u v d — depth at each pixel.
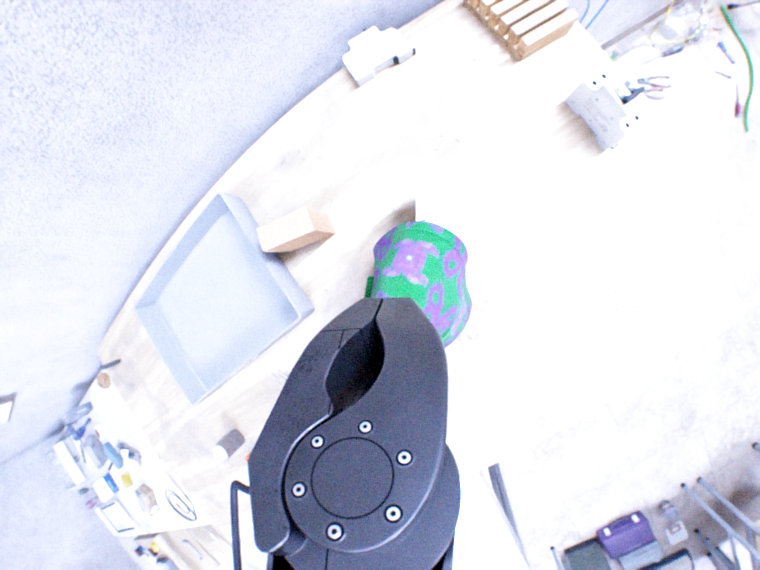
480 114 0.294
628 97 0.191
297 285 0.365
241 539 1.727
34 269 0.269
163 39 0.177
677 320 0.271
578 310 0.303
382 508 0.060
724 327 0.842
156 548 0.844
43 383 0.509
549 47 0.257
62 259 0.299
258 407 0.424
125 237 0.374
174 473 0.529
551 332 0.314
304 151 0.346
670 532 0.992
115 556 0.836
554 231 0.297
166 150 0.298
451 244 0.213
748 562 0.899
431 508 0.067
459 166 0.310
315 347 0.116
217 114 0.306
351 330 0.124
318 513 0.061
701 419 0.913
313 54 0.306
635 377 0.294
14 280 0.253
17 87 0.125
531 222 0.302
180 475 0.524
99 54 0.151
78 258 0.324
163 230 0.439
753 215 0.743
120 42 0.155
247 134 0.380
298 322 0.353
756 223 0.743
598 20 0.563
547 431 0.332
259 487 0.068
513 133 0.289
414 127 0.313
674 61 0.731
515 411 0.338
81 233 0.294
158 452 0.529
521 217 0.304
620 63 0.796
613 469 1.051
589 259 0.291
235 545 0.096
